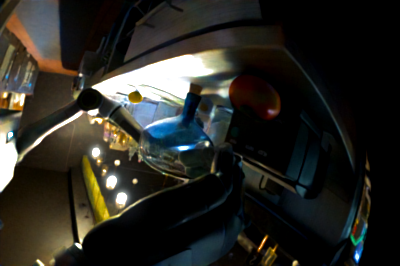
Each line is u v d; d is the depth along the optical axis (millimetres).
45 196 5823
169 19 292
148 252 138
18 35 1944
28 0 849
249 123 302
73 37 2195
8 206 4720
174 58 279
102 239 139
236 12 137
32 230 4233
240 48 155
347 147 212
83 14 1385
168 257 144
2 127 557
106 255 136
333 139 234
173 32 273
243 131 314
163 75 427
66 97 6931
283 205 605
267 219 547
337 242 360
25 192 5661
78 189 6162
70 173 7416
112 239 137
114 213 6088
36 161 7516
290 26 96
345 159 277
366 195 2532
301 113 209
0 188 670
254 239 6843
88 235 147
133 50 470
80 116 7377
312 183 280
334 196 402
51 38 2242
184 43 252
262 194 702
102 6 1192
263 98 193
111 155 8328
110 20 1521
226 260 5162
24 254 3485
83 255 138
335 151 299
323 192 449
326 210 430
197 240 146
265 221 553
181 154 204
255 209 597
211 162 210
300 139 225
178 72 359
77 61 3964
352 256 3070
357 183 301
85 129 7627
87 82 1630
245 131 310
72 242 4328
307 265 378
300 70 120
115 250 136
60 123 831
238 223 158
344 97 175
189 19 228
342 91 167
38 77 6278
